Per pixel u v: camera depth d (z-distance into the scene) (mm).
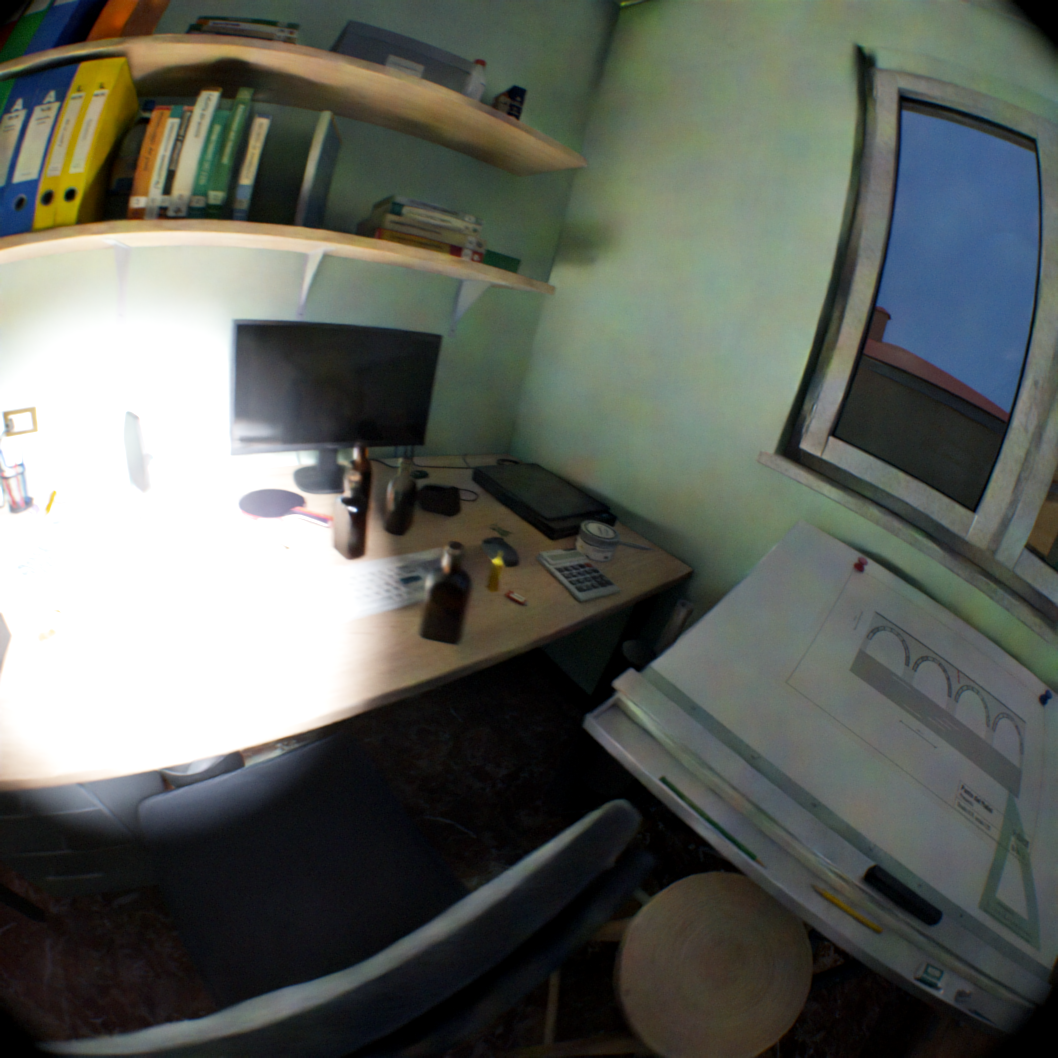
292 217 807
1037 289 362
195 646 500
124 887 449
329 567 760
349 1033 78
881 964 160
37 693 299
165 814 440
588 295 1268
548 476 1349
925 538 639
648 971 314
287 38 380
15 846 231
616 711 498
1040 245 308
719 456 1028
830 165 614
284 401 880
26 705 274
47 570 472
